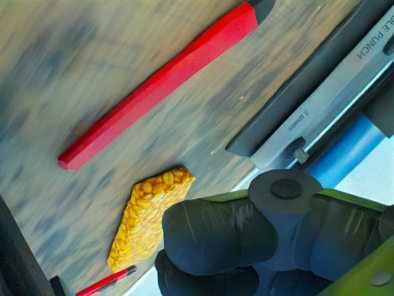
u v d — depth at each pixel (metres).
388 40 0.279
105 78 0.177
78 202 0.245
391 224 0.066
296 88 0.303
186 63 0.194
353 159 0.246
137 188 0.271
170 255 0.074
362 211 0.070
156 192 0.273
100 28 0.153
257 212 0.074
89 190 0.242
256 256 0.074
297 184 0.078
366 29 0.295
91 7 0.143
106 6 0.147
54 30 0.140
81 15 0.143
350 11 0.279
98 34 0.155
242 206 0.075
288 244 0.075
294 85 0.299
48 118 0.173
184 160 0.295
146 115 0.220
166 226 0.077
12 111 0.156
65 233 0.265
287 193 0.076
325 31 0.278
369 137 0.240
